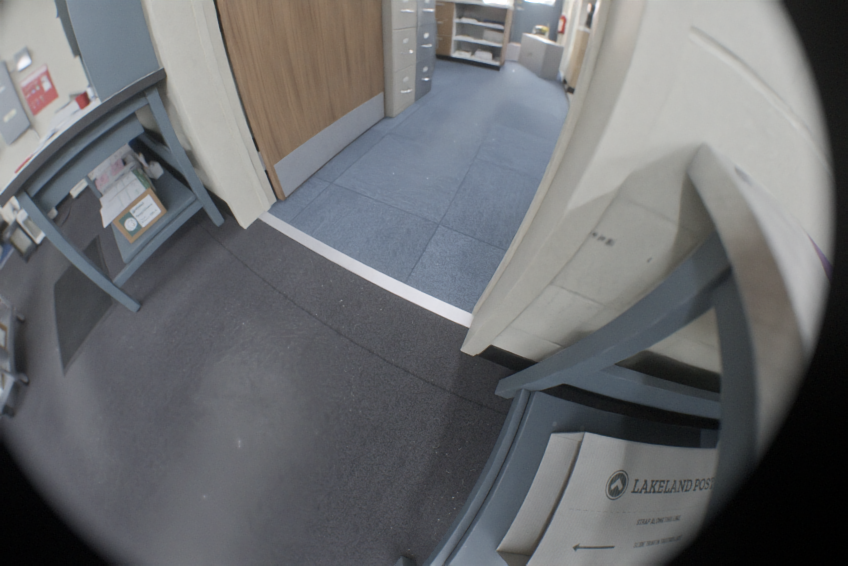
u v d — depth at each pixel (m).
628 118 0.164
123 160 1.015
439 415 0.593
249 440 0.512
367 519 0.368
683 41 0.087
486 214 1.148
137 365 0.603
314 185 1.327
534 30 3.647
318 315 0.833
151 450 0.390
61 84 1.011
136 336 0.688
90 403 0.406
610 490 0.165
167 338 0.712
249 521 0.314
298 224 1.135
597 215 0.244
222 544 0.223
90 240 1.055
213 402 0.579
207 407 0.563
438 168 1.402
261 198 1.139
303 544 0.288
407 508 0.393
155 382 0.578
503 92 2.371
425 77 2.099
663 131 0.152
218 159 0.871
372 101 1.635
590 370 0.291
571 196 0.253
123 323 0.714
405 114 1.913
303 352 0.737
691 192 0.157
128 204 0.720
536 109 2.087
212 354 0.699
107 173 0.936
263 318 0.816
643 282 0.257
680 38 0.088
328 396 0.639
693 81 0.104
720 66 0.074
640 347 0.203
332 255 1.008
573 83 2.461
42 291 0.690
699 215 0.159
